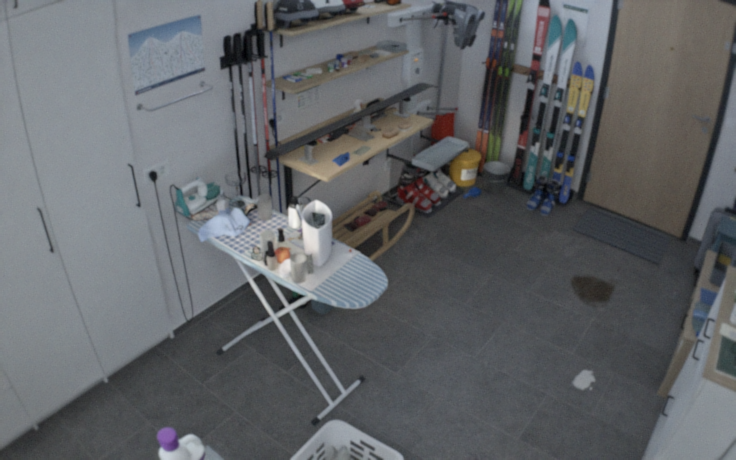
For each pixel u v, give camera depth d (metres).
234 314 3.367
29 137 2.013
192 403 2.769
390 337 3.237
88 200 2.376
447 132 4.917
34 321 2.311
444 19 3.817
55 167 2.171
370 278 2.331
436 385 2.931
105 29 2.122
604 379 2.936
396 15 3.691
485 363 3.066
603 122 4.191
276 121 3.048
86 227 2.415
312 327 3.294
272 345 3.158
